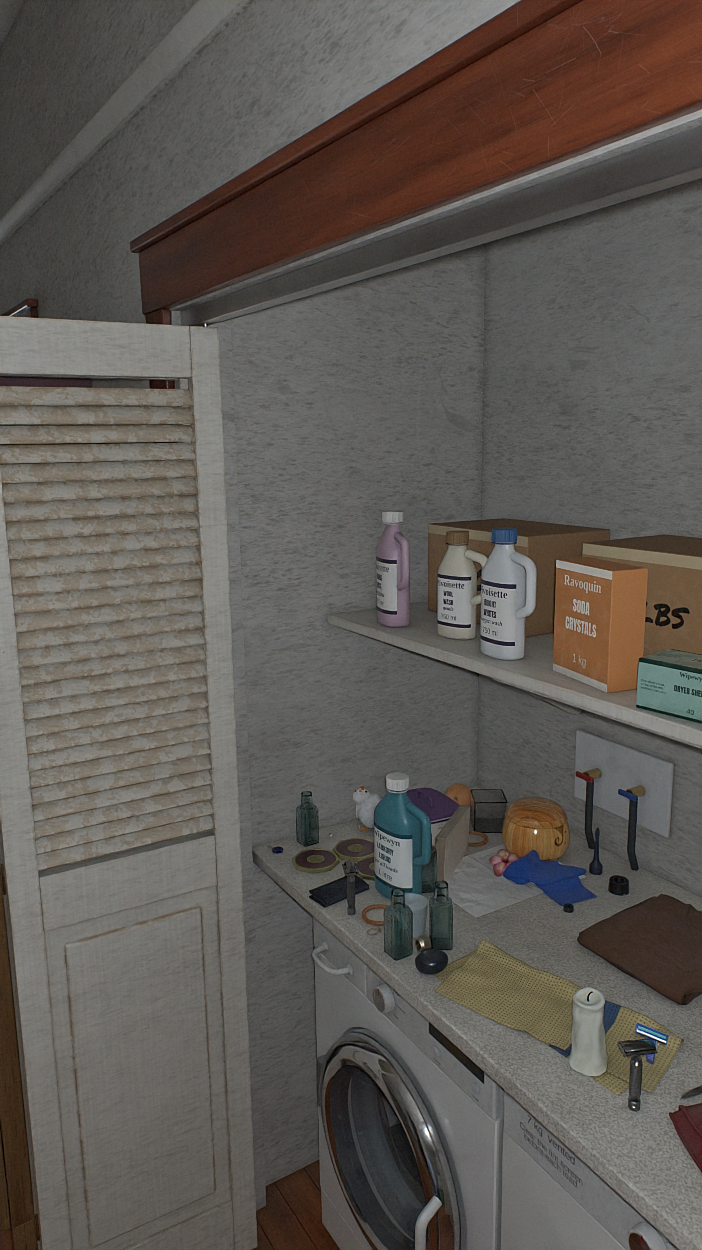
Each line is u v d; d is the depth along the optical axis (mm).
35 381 1847
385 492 2042
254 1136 2088
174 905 1776
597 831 1848
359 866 1892
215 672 1724
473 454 2158
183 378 1618
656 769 1809
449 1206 1533
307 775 2058
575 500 1926
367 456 2000
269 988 2102
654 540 1607
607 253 1775
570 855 1945
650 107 707
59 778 1614
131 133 1729
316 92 1153
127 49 1694
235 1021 1884
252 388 1827
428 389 2057
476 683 2286
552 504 1987
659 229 1666
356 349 1940
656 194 1662
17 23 2325
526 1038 1357
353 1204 1811
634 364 1750
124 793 1686
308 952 2145
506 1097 1389
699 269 1604
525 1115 1354
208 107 1427
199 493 1646
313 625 1999
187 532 1666
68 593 1578
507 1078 1280
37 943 1640
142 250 1706
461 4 905
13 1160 1973
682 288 1638
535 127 813
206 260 1457
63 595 1572
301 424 1900
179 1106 1855
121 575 1614
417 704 2195
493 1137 1439
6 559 1498
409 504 2083
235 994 1873
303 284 1270
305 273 1262
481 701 2287
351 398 1954
